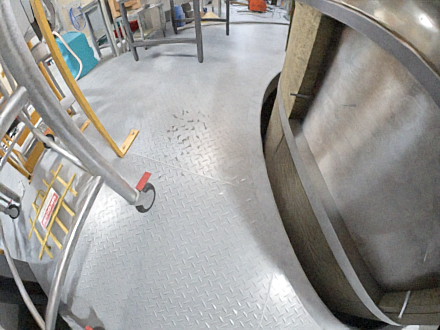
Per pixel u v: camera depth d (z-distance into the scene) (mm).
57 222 521
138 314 399
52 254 465
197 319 407
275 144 832
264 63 1289
